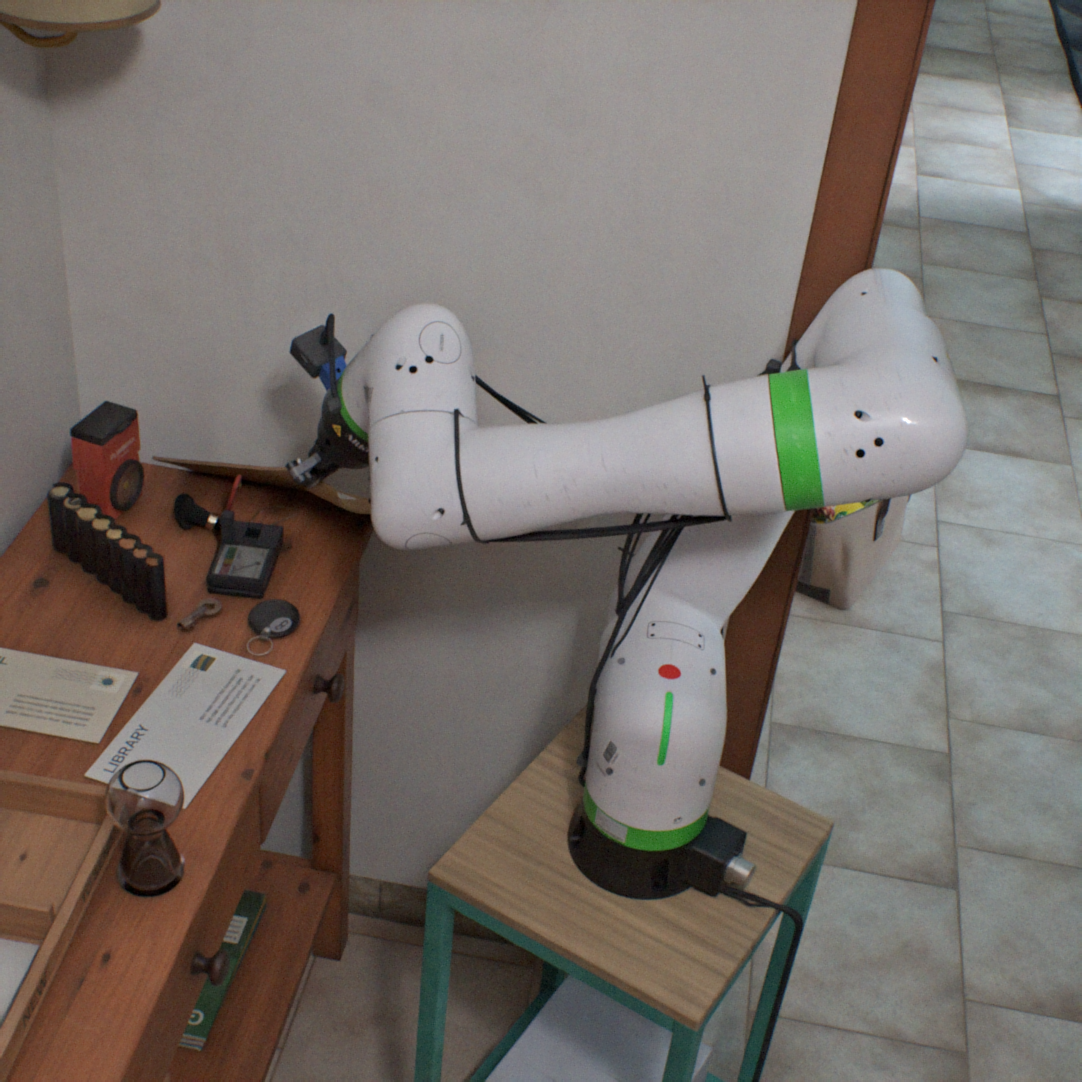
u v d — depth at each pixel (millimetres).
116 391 1969
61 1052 1285
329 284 1827
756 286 1735
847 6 1545
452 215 1749
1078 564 3394
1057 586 3323
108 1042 1296
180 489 1925
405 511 1426
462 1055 2277
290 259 1817
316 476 1730
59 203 1826
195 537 1851
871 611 3199
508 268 1775
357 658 2162
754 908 1674
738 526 1628
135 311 1895
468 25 1621
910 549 3386
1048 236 4755
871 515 3094
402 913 2445
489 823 1739
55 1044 1291
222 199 1787
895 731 2916
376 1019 2313
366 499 1891
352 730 2155
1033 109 5626
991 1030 2393
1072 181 5119
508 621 2077
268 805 1661
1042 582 3330
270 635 1714
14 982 1318
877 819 2729
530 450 1408
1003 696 3022
